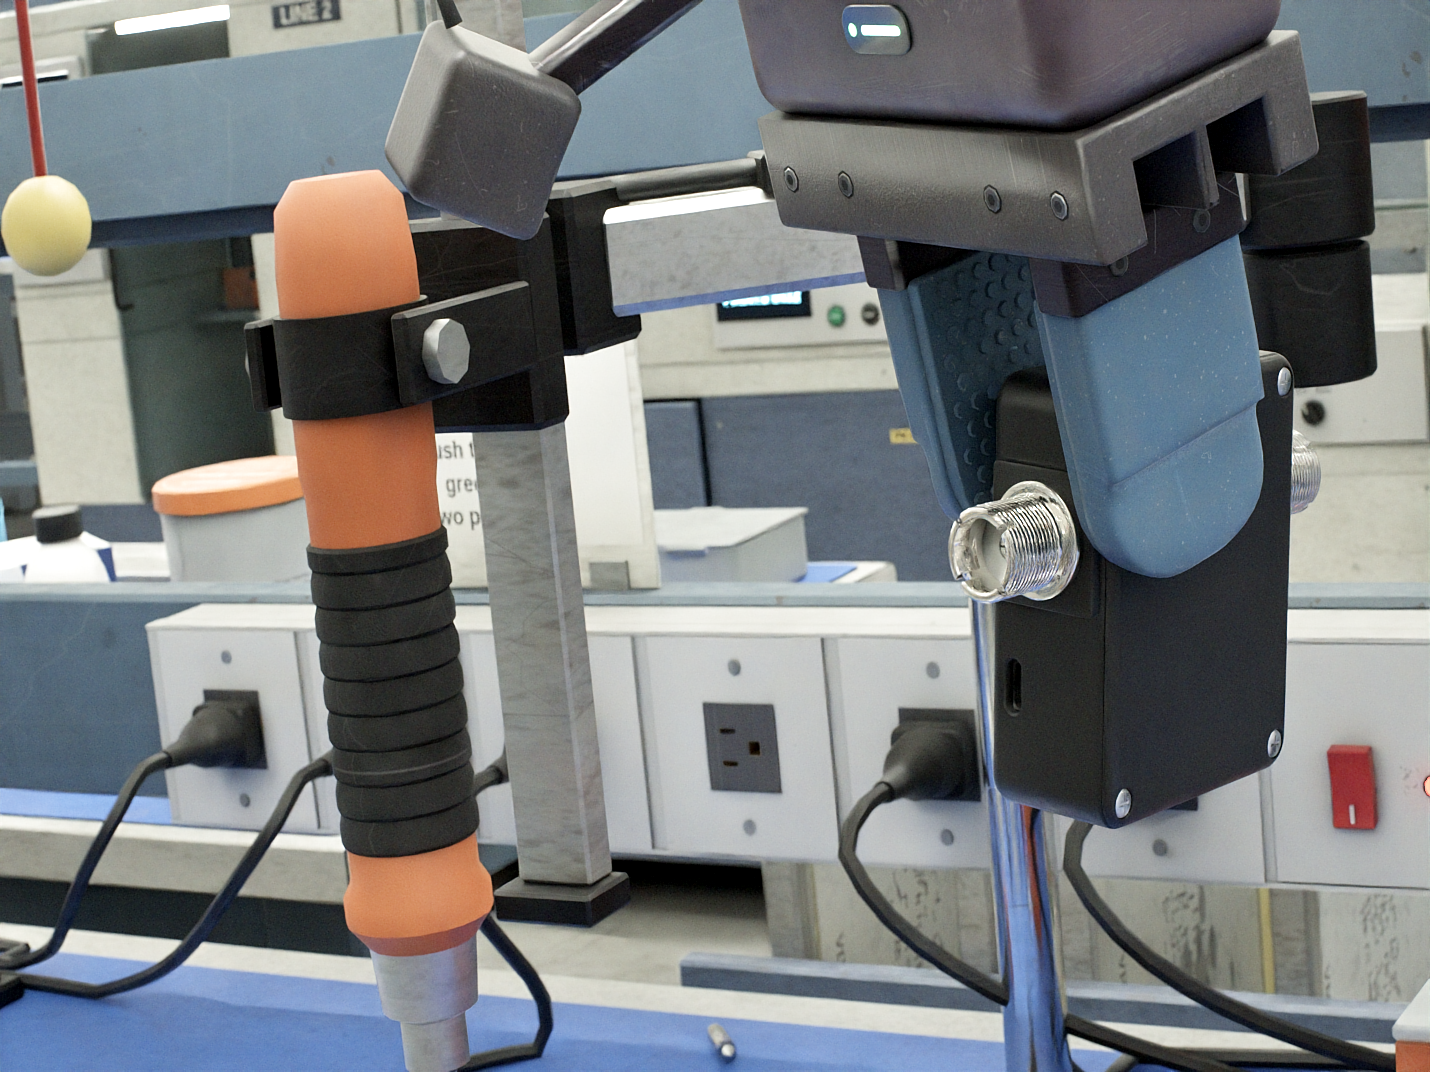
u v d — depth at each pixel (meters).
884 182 0.497
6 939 1.452
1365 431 3.735
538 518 0.742
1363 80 1.010
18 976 1.378
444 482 1.288
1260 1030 0.996
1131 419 0.484
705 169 0.758
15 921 1.891
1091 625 0.509
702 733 1.171
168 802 1.827
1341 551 3.793
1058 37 0.445
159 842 1.756
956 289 0.519
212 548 1.786
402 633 0.680
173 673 1.317
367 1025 1.283
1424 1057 0.731
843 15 0.487
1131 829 1.078
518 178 0.455
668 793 1.185
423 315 0.668
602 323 0.747
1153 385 0.486
